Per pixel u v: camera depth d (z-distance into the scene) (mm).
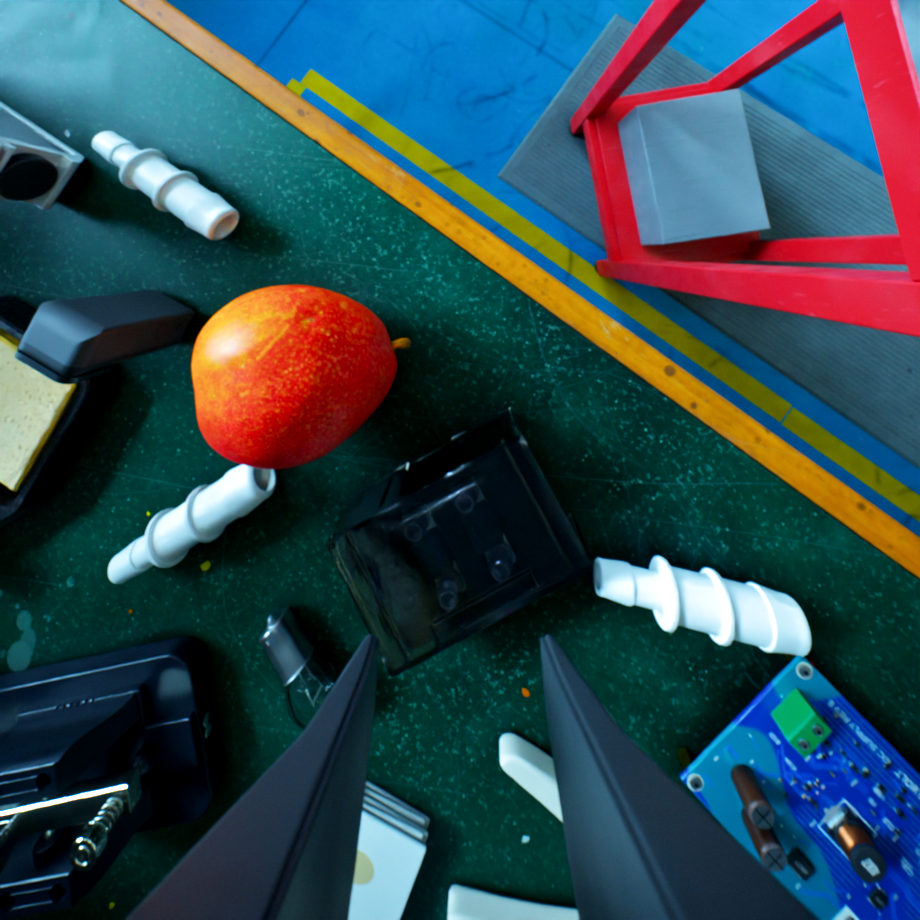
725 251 793
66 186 225
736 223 700
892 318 270
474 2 1036
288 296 155
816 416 896
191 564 202
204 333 149
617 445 193
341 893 60
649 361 195
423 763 187
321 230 212
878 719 176
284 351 140
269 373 137
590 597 188
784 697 171
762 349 912
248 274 213
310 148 217
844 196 928
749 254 793
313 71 1051
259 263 213
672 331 932
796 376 902
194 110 223
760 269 407
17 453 192
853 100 948
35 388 195
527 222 978
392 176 212
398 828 177
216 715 195
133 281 217
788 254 693
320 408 142
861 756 167
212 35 228
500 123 1004
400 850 174
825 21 561
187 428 208
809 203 932
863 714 176
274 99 221
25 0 237
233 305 153
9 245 225
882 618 179
